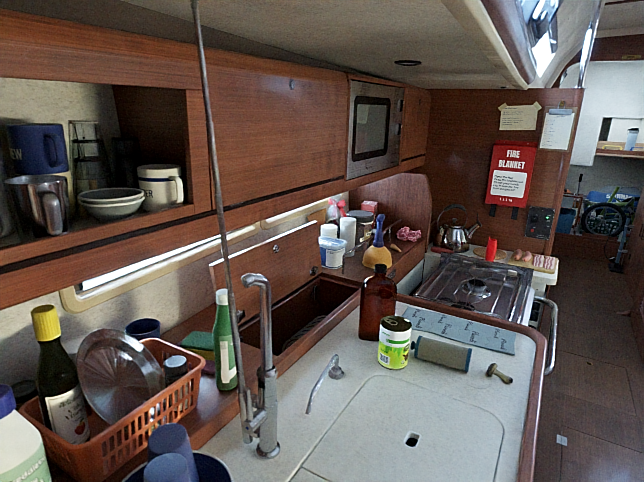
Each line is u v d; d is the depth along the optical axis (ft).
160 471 1.690
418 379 3.124
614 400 7.422
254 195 3.123
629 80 12.645
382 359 3.243
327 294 4.831
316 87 3.602
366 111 4.638
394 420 2.710
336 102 3.952
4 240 2.069
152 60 2.181
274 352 4.235
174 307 3.579
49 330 2.008
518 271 5.580
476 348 3.556
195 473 1.968
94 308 2.883
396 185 6.267
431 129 6.674
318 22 2.449
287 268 4.211
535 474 5.852
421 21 2.308
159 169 2.524
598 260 14.431
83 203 2.245
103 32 1.965
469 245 6.459
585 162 13.748
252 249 3.726
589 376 8.082
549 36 6.191
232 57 2.707
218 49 2.627
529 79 5.384
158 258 3.441
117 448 2.111
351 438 2.552
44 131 2.188
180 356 2.557
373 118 4.836
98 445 1.992
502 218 6.472
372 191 6.493
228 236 4.143
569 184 20.067
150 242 2.375
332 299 4.813
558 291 11.909
